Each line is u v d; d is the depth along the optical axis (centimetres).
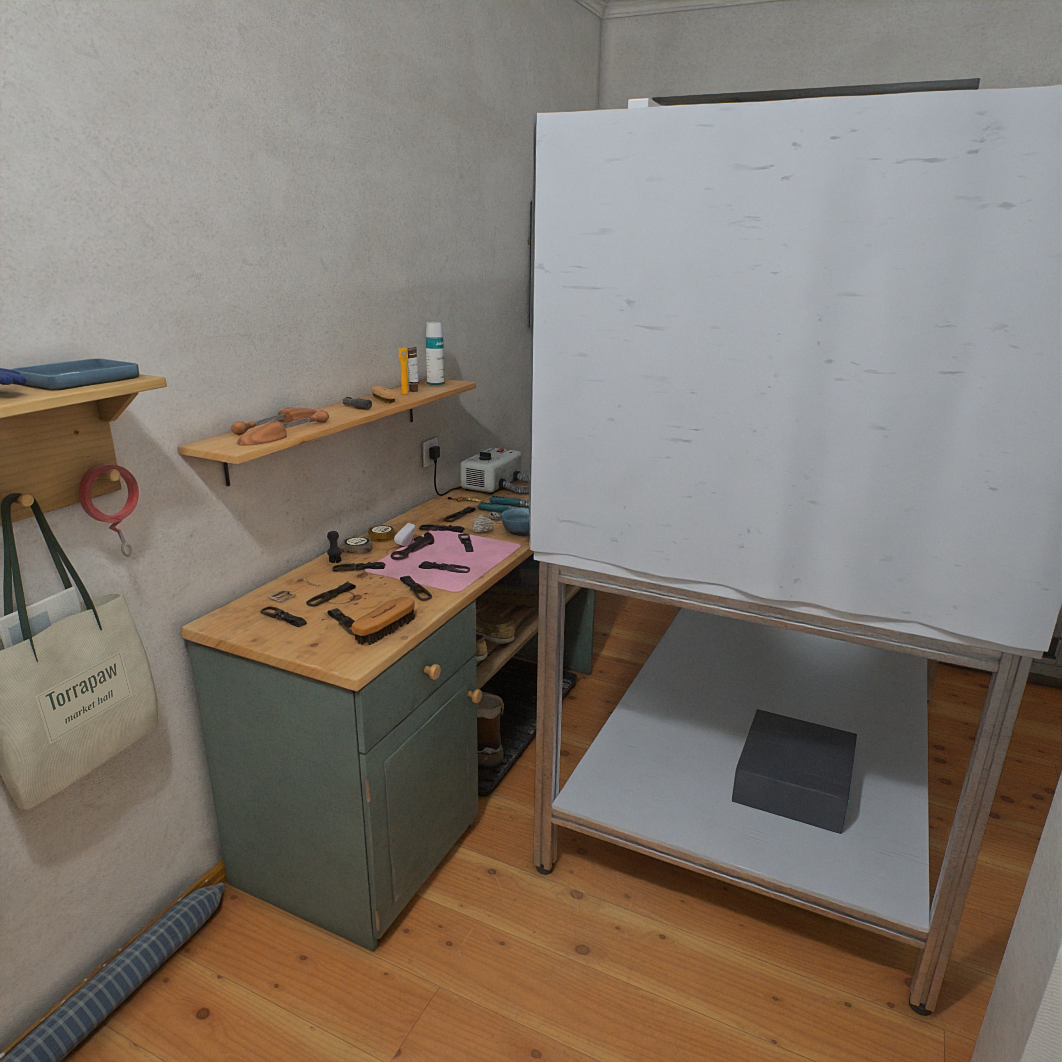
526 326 303.9
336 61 187.8
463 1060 156.6
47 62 128.5
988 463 125.6
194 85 154.0
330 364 204.2
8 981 150.0
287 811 177.0
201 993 169.6
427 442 251.5
